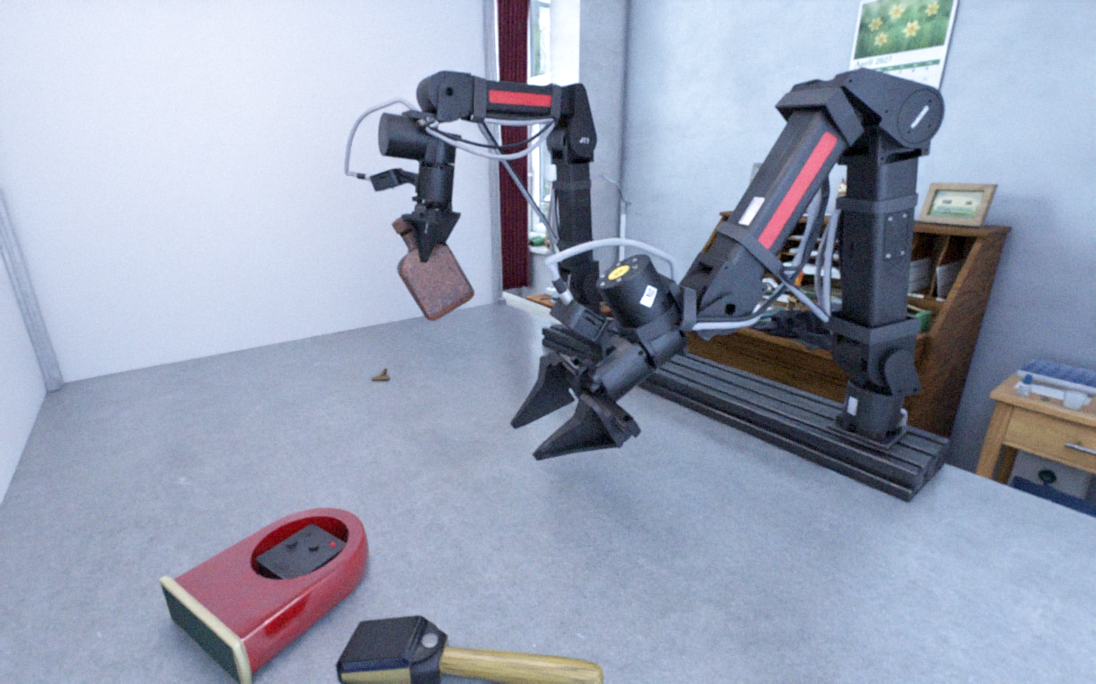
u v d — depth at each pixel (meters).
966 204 1.574
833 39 1.907
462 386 0.883
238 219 1.006
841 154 0.499
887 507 0.565
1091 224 1.458
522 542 0.514
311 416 0.777
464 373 0.940
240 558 0.440
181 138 0.921
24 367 0.778
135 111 0.874
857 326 0.576
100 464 0.652
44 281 0.856
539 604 0.441
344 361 1.000
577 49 2.557
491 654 0.370
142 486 0.607
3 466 0.606
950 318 1.464
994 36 1.549
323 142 1.066
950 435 1.812
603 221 2.933
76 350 0.903
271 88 0.986
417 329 1.199
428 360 1.004
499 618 0.427
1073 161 1.463
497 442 0.702
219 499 0.582
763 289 0.524
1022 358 1.635
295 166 1.045
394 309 1.255
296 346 1.086
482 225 1.350
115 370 0.944
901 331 0.568
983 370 1.723
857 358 0.592
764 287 0.522
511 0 2.645
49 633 0.414
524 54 2.805
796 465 0.646
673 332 0.524
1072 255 1.500
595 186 2.833
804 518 0.548
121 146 0.874
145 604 0.442
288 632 0.393
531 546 0.508
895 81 0.467
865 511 0.559
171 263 0.957
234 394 0.854
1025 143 1.537
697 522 0.542
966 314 1.550
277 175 1.029
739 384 0.791
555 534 0.525
